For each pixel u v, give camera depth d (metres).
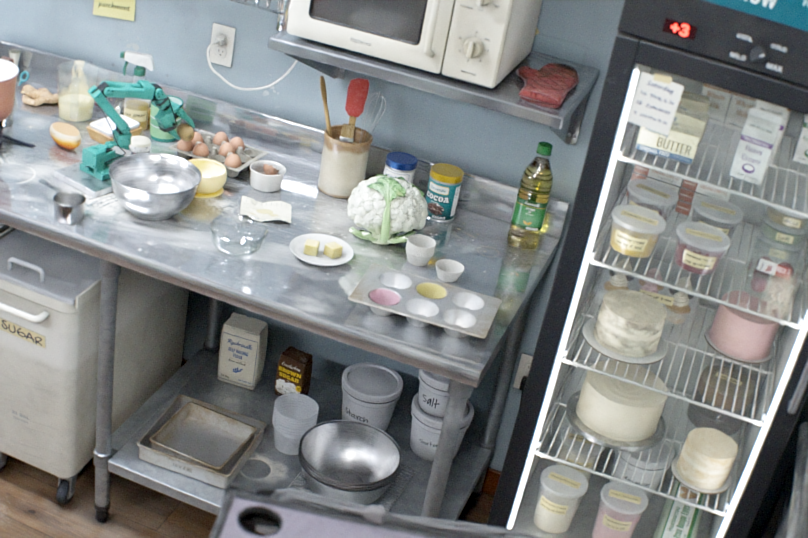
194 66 3.278
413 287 2.643
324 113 3.201
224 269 2.644
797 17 2.061
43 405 2.981
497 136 3.059
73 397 2.958
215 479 2.975
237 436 3.176
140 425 3.154
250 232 2.818
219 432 3.180
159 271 2.621
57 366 2.901
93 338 2.962
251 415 3.282
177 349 3.528
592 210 2.362
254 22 3.158
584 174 2.336
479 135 3.075
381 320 2.565
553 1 2.858
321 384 3.473
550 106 2.566
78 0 3.318
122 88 2.835
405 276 2.684
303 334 3.530
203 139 3.211
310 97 3.196
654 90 2.225
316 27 2.648
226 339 3.328
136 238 2.701
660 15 2.151
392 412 3.297
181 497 2.959
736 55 2.131
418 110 3.104
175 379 3.370
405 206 2.783
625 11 2.171
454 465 3.236
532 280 2.840
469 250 2.924
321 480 2.875
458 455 3.279
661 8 2.145
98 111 3.311
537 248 2.996
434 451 3.208
